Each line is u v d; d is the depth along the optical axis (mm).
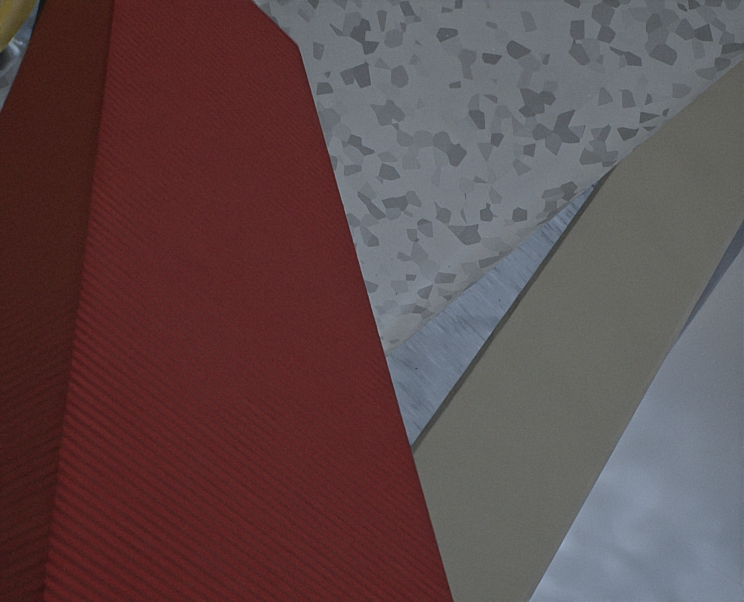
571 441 443
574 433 445
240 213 59
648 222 517
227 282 55
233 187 60
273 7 252
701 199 535
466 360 1431
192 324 52
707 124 565
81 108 56
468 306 1406
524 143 247
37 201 53
